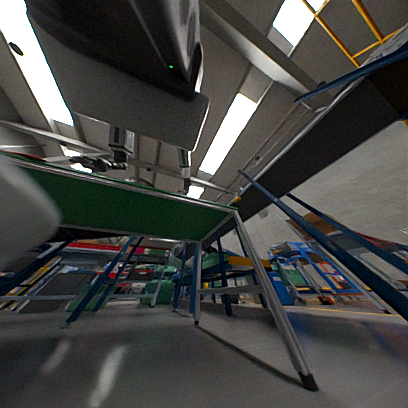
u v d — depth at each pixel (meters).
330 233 1.429
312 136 1.045
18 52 4.347
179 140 0.536
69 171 0.537
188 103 0.432
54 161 4.983
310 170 1.338
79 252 1.840
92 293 0.804
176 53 0.239
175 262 2.398
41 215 0.077
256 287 0.410
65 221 0.914
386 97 0.860
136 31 0.281
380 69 0.743
